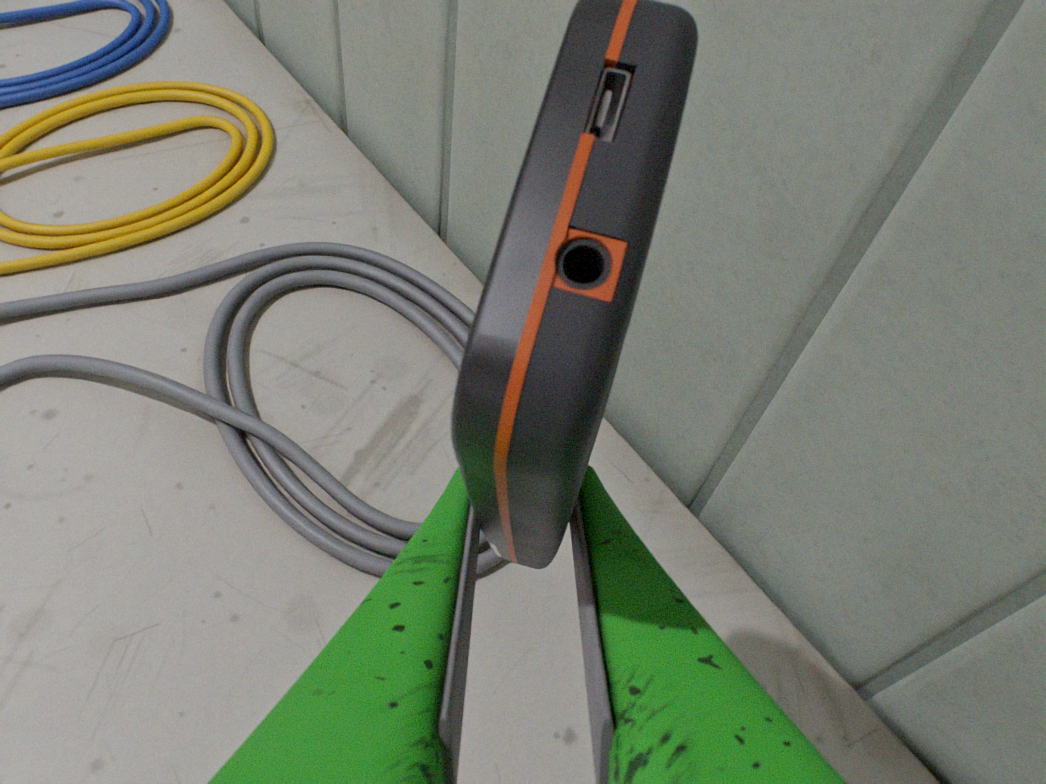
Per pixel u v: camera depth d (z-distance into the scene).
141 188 0.430
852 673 0.336
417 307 0.406
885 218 0.228
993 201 0.200
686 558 0.349
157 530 0.332
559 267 0.079
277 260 0.414
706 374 0.322
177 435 0.356
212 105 0.470
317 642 0.315
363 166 0.455
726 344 0.304
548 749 0.303
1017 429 0.224
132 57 0.478
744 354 0.299
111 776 0.284
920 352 0.237
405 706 0.091
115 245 0.403
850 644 0.328
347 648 0.101
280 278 0.399
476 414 0.079
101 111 0.458
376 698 0.092
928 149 0.209
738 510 0.347
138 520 0.334
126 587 0.319
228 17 0.514
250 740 0.087
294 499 0.341
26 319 0.380
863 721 0.319
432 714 0.092
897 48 0.202
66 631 0.308
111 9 0.507
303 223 0.429
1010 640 0.261
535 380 0.076
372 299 0.406
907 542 0.277
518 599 0.332
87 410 0.358
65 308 0.385
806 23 0.218
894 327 0.240
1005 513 0.240
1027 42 0.178
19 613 0.310
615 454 0.373
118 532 0.330
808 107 0.230
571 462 0.081
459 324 0.395
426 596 0.113
